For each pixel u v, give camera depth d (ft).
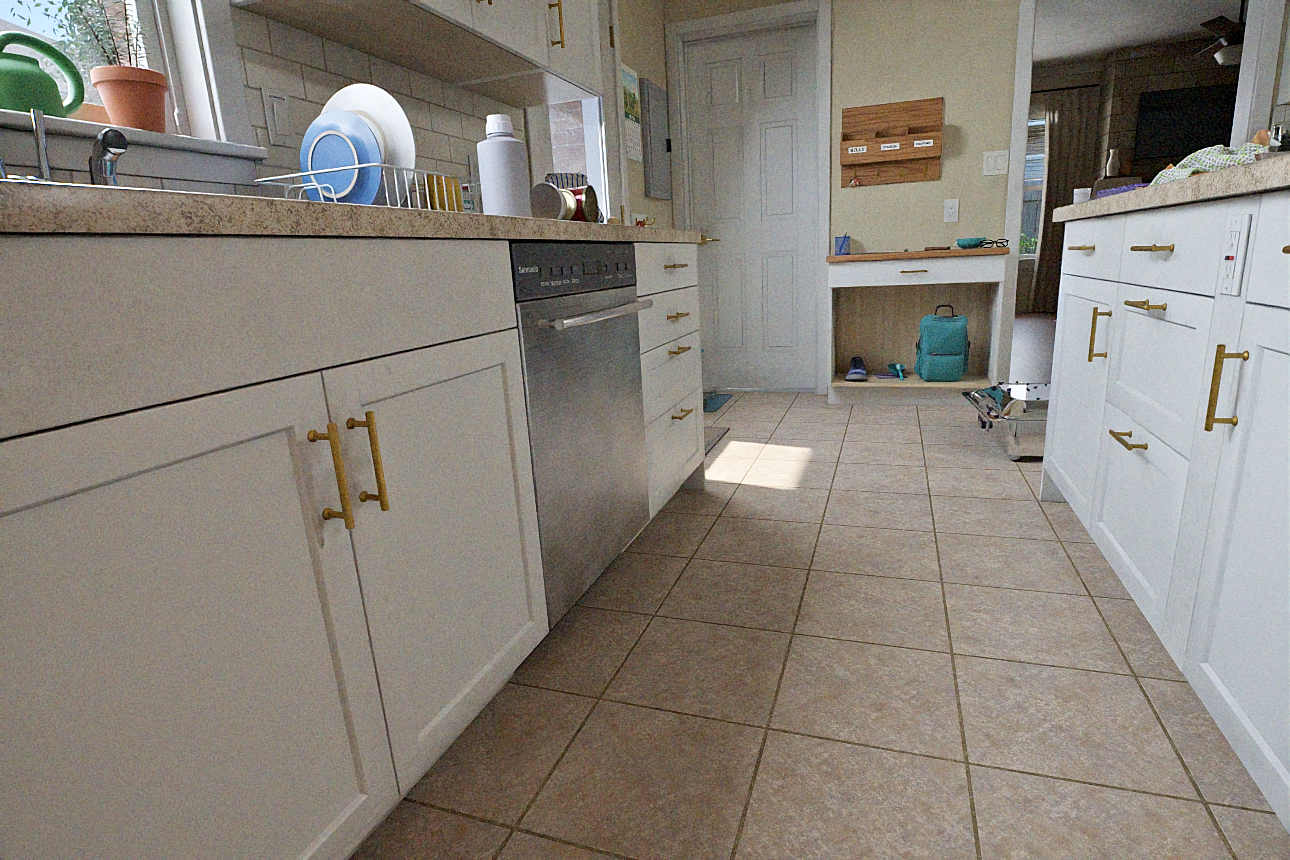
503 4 5.468
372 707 2.887
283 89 4.698
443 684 3.402
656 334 6.235
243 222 2.197
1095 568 5.615
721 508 7.481
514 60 5.876
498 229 3.633
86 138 3.526
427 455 3.225
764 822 3.293
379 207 2.788
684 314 6.641
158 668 2.036
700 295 13.840
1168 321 4.016
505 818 3.408
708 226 13.422
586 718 4.143
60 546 1.776
